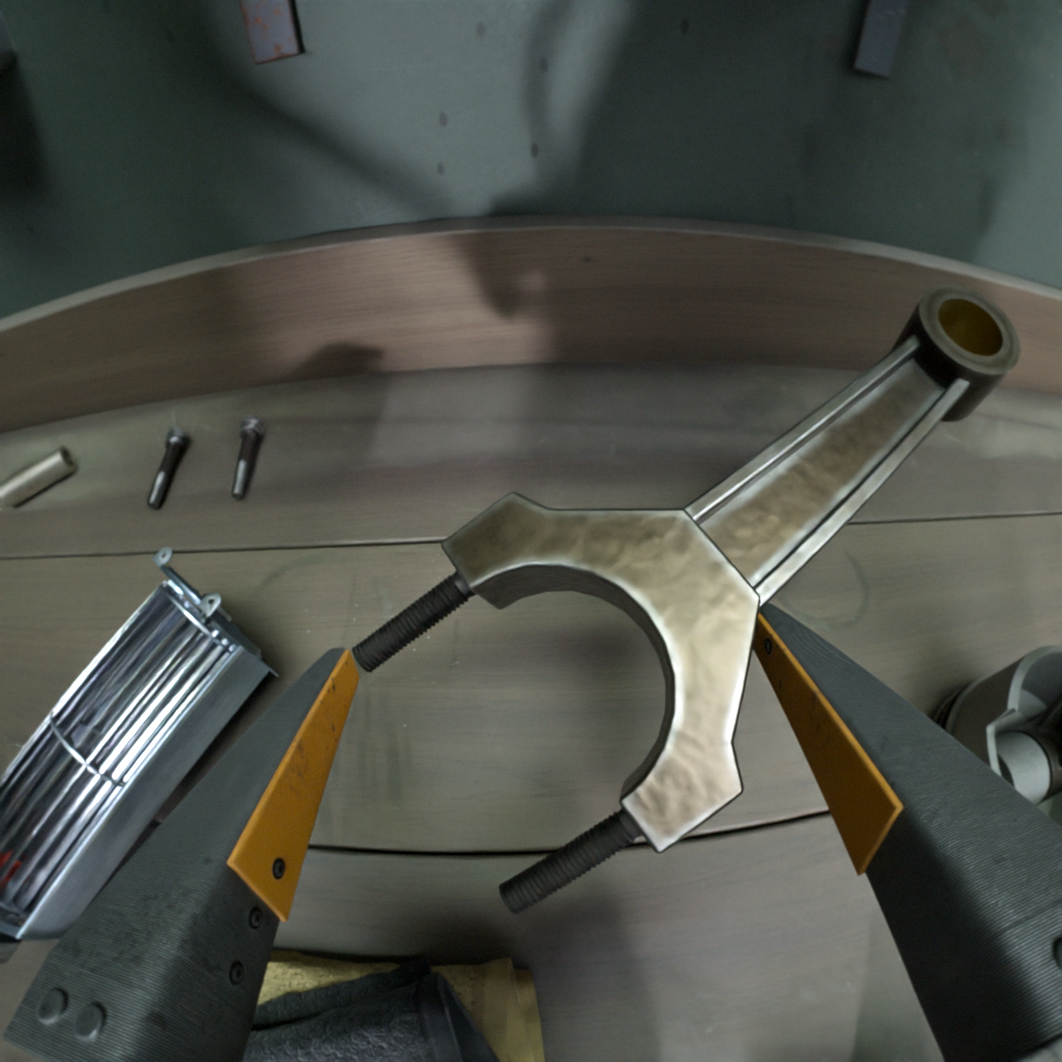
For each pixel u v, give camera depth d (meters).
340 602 0.218
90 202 0.208
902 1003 0.115
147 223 0.228
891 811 0.054
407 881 0.153
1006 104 0.173
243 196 0.229
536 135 0.221
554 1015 0.126
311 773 0.084
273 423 0.289
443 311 0.282
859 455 0.108
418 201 0.247
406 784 0.173
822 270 0.259
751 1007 0.123
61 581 0.222
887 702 0.070
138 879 0.051
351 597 0.220
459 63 0.188
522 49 0.184
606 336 0.302
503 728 0.186
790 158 0.225
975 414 0.298
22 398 0.286
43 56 0.135
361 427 0.283
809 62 0.180
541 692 0.195
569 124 0.216
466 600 0.119
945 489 0.255
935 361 0.106
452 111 0.208
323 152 0.217
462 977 0.123
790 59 0.180
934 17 0.146
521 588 0.119
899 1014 0.113
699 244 0.251
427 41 0.177
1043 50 0.141
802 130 0.211
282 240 0.255
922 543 0.233
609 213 0.258
